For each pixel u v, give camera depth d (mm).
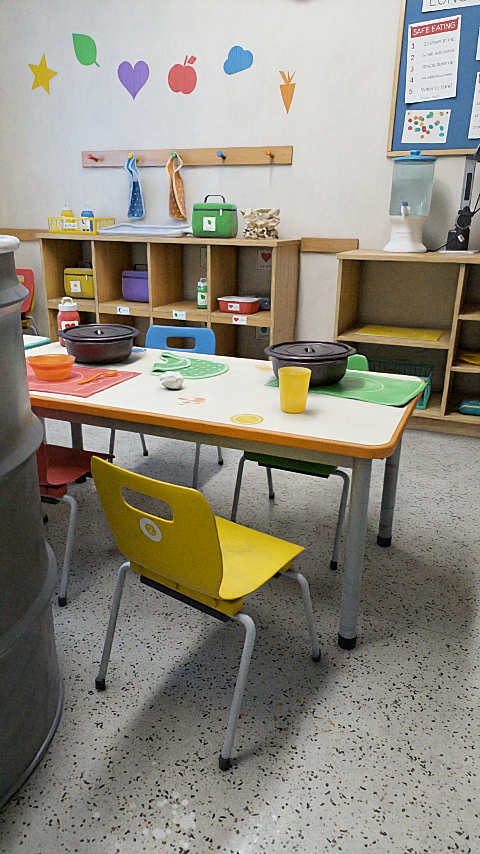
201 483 2154
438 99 2656
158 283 3144
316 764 1059
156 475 2215
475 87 2591
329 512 1956
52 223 3266
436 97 2655
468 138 2656
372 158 2838
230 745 1041
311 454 1233
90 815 966
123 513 1033
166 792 1005
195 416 1284
